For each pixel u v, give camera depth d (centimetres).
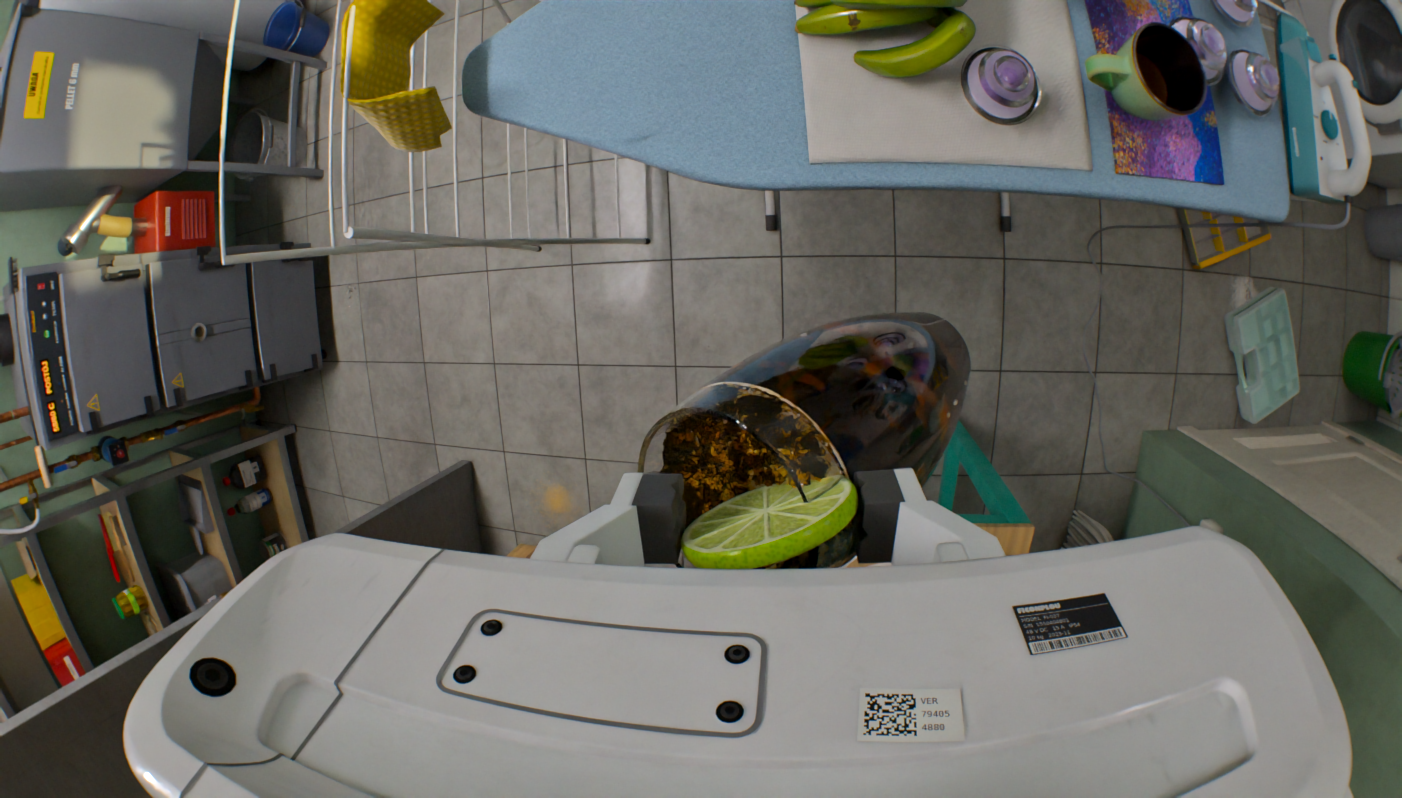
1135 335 116.3
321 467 213.7
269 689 6.2
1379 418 76.2
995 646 6.2
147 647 68.1
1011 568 7.6
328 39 173.6
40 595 93.7
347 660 7.0
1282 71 31.9
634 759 5.8
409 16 58.9
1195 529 7.0
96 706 51.9
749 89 55.8
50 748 37.5
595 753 5.8
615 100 60.3
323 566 9.2
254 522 218.8
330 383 201.5
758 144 56.8
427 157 168.7
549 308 165.5
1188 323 109.5
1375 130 44.9
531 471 178.7
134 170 109.0
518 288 167.3
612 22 58.4
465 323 175.5
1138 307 114.7
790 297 144.4
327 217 187.0
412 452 193.7
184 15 124.5
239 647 6.7
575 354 165.8
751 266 145.8
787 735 5.7
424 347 182.6
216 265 135.7
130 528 131.1
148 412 116.4
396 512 148.0
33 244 108.9
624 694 6.6
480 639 7.6
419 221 174.0
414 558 9.6
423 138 65.5
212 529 170.3
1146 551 6.9
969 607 7.1
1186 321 109.7
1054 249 120.4
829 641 7.0
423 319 180.6
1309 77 27.2
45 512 113.4
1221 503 78.2
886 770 5.1
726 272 148.1
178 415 181.6
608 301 159.5
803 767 5.4
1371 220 67.7
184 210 138.6
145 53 100.0
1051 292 122.7
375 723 6.2
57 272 87.7
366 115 57.1
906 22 44.6
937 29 43.6
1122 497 124.0
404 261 178.8
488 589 8.7
